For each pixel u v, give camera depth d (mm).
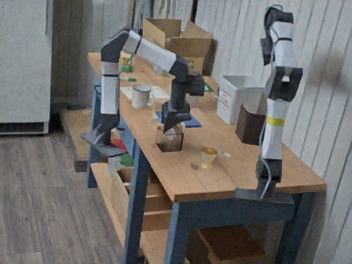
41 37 3439
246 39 2547
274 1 2306
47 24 3368
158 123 2255
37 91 3594
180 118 1928
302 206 2041
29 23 3373
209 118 2386
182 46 2722
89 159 3235
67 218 2993
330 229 1986
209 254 2610
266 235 2426
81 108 4272
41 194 3173
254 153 2126
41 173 3388
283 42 1718
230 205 1930
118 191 2718
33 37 3421
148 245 2587
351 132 1860
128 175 2844
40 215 2983
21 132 3743
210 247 2200
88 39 4232
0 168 3372
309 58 2078
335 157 1946
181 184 1821
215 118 2396
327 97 1979
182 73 1839
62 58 4230
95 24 4196
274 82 1680
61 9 4053
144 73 2814
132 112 2321
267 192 1772
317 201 2064
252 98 2323
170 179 1841
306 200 2034
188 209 1850
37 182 3286
